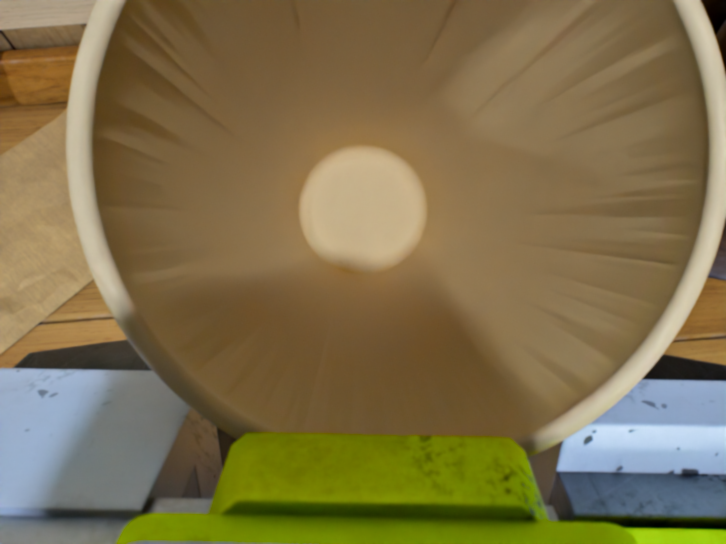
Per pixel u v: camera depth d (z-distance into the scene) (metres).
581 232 0.098
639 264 0.079
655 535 0.072
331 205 0.208
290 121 0.145
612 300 0.081
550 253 0.106
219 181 0.112
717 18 0.419
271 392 0.078
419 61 0.127
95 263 0.064
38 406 0.078
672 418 0.078
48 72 0.531
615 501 0.075
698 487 0.078
